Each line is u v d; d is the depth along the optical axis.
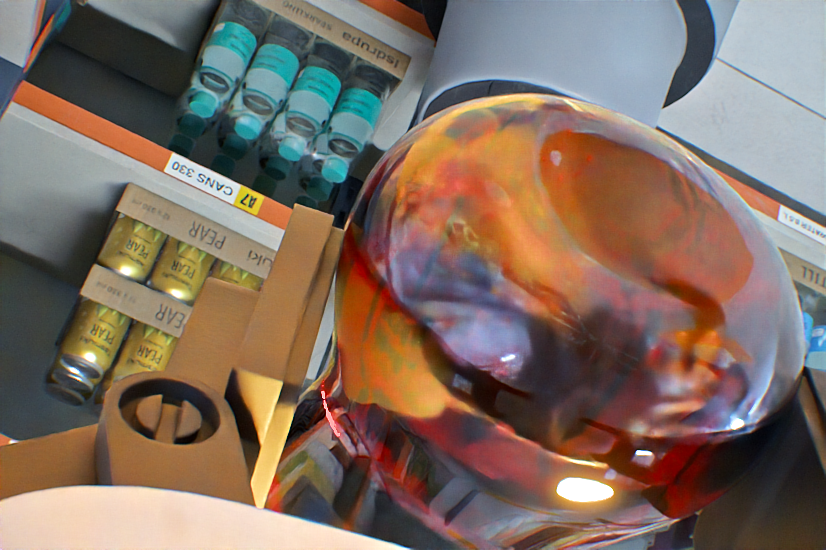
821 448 0.139
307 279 0.133
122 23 1.946
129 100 2.078
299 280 0.133
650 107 1.383
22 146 1.558
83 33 2.003
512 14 1.350
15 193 1.683
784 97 1.800
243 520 0.081
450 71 1.359
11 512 0.077
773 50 1.723
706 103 1.863
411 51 1.789
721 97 1.841
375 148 2.038
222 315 0.137
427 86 1.404
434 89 1.377
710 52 1.474
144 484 0.102
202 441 0.112
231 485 0.105
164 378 0.115
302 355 0.123
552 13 1.339
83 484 0.108
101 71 2.078
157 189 1.549
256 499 0.125
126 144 1.539
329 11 1.766
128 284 1.507
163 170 1.545
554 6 1.343
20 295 1.889
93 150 1.516
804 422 0.144
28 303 1.889
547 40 1.324
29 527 0.076
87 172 1.566
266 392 0.117
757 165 1.954
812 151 1.884
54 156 1.556
